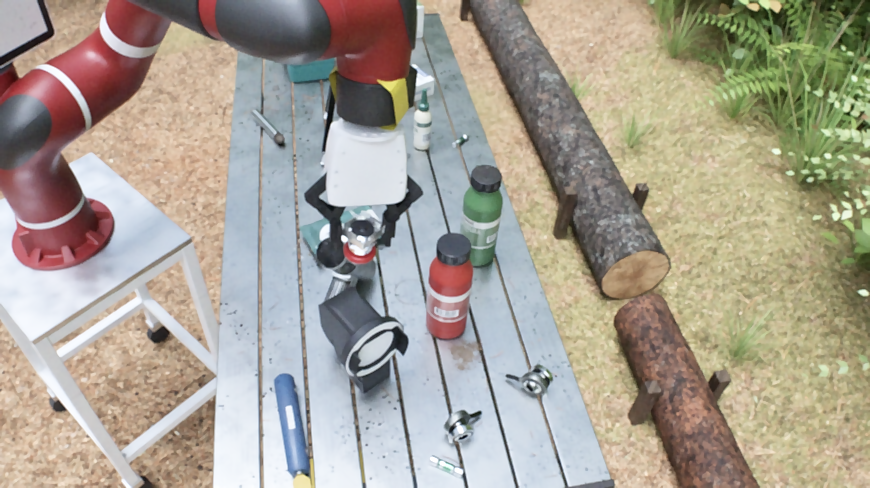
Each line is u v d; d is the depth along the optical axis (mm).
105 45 1079
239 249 1274
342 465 981
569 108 2568
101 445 1419
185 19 650
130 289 1269
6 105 1018
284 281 1225
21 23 1032
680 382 1784
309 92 1657
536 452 1013
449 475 980
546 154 2514
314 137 1529
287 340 1134
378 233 873
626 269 2101
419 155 1502
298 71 1659
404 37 711
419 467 987
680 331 1927
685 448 1685
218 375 1076
